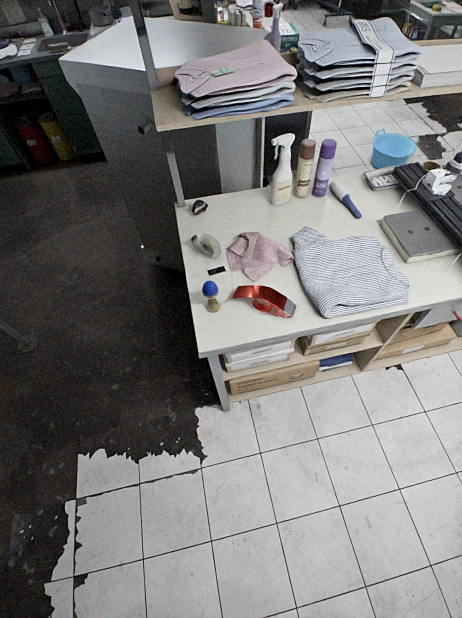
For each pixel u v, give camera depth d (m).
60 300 2.243
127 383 1.907
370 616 1.329
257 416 1.787
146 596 1.384
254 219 1.336
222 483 1.614
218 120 0.904
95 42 1.332
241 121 1.462
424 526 1.496
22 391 1.895
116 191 2.872
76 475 1.654
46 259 2.453
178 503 1.572
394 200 1.380
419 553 1.442
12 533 1.520
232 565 1.437
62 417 1.809
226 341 1.034
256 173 1.908
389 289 1.109
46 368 1.970
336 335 1.289
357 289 1.102
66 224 2.656
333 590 1.381
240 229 1.306
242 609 1.354
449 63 0.971
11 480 1.640
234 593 1.384
